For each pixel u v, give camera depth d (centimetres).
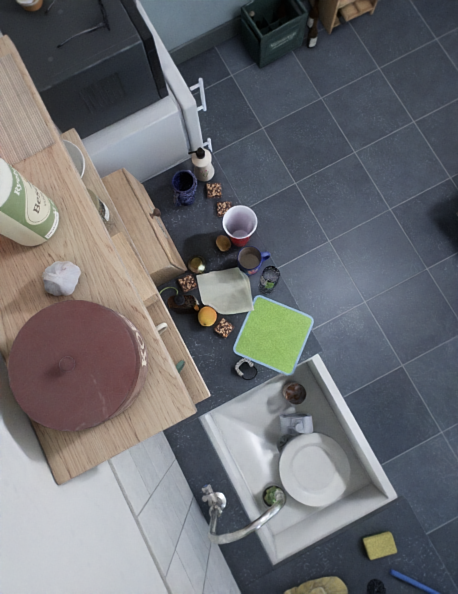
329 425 162.0
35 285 71.6
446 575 132.4
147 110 131.9
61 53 106.8
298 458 156.8
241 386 143.3
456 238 238.9
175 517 110.7
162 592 83.7
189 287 147.2
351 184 246.0
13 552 51.0
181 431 142.1
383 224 241.8
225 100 256.9
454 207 241.4
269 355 144.2
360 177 246.3
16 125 75.6
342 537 135.3
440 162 245.6
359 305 236.0
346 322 235.0
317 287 238.4
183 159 161.4
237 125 254.3
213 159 155.2
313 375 163.2
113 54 106.2
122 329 61.3
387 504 138.2
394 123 250.1
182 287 147.5
